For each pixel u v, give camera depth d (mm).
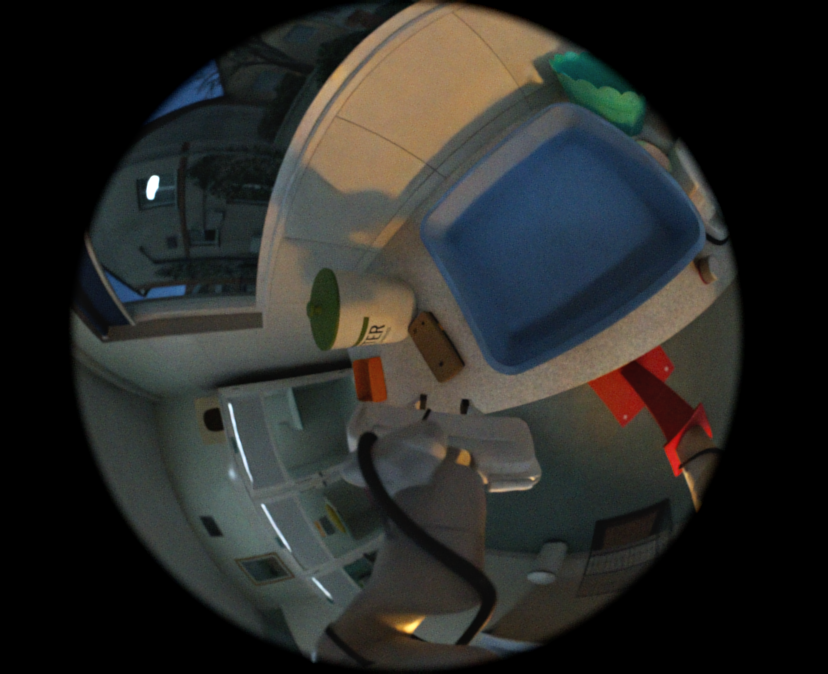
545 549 608
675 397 140
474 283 323
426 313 415
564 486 748
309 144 198
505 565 750
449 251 334
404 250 484
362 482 117
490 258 320
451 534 69
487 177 241
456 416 202
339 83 125
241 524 719
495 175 238
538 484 891
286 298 592
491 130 236
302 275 527
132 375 302
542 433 926
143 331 272
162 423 631
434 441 96
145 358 333
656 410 203
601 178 134
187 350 517
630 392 530
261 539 743
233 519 698
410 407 227
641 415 456
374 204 391
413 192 388
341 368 1942
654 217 81
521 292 286
